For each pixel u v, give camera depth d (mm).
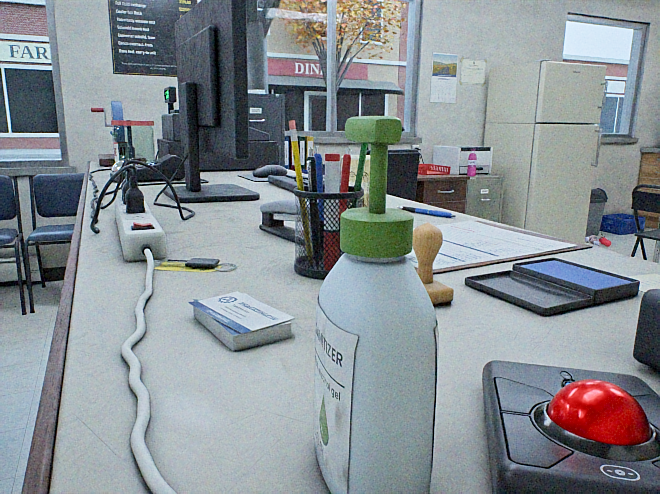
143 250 635
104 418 307
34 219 3407
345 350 215
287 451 278
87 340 415
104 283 561
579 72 4384
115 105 2028
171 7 3677
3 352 2584
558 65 4277
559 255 711
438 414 316
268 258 674
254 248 726
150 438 288
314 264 587
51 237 3097
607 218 5723
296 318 468
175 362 379
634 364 386
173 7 3682
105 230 832
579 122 4505
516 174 4613
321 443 249
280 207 787
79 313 473
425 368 217
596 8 5251
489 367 334
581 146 4573
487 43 4812
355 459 222
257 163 1903
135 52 3644
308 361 384
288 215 786
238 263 648
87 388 341
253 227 872
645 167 5952
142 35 3640
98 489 247
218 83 1044
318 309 246
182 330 437
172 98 1925
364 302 214
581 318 477
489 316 479
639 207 3312
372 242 220
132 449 271
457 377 362
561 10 5078
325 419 239
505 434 248
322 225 633
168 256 677
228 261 657
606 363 387
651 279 601
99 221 906
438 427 302
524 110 4468
